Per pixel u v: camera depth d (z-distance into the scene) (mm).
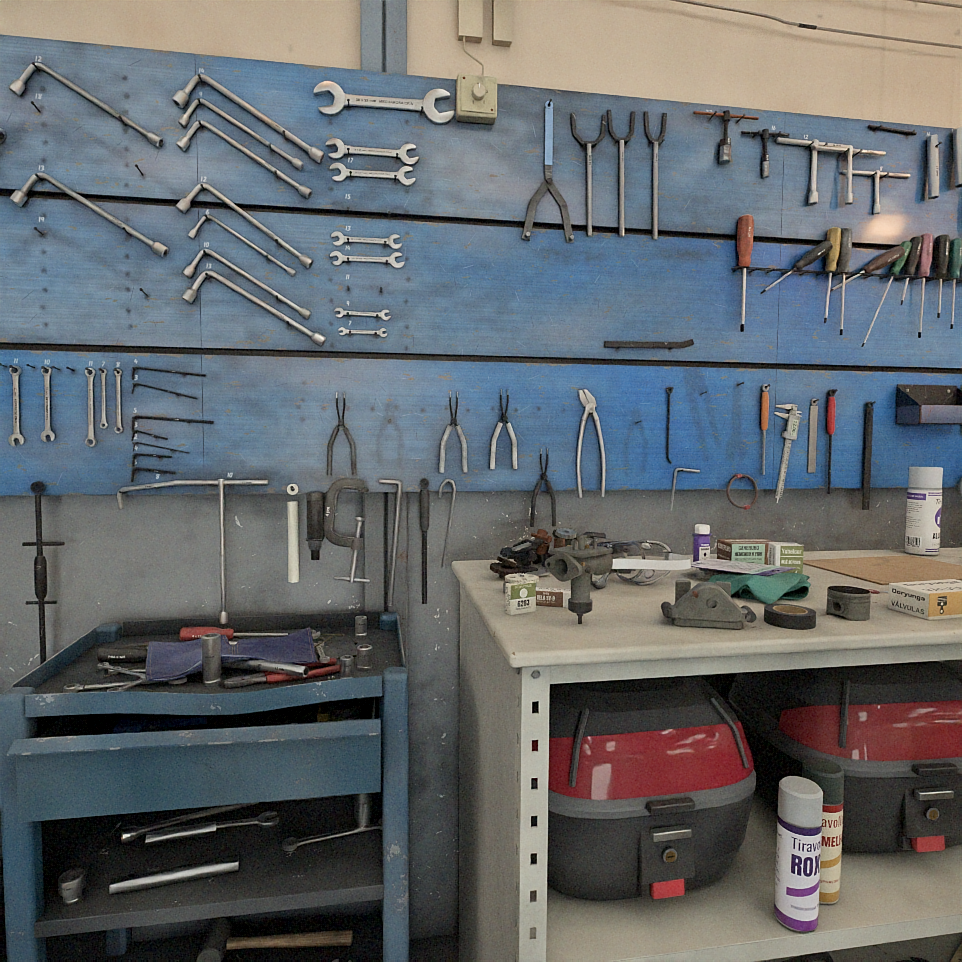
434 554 1510
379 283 1395
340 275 1381
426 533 1430
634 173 1474
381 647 1309
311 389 1386
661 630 883
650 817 923
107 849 1192
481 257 1428
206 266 1335
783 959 1445
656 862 924
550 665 796
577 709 969
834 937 915
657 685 1033
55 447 1309
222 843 1212
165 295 1326
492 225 1452
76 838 1224
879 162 1575
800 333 1569
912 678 1092
